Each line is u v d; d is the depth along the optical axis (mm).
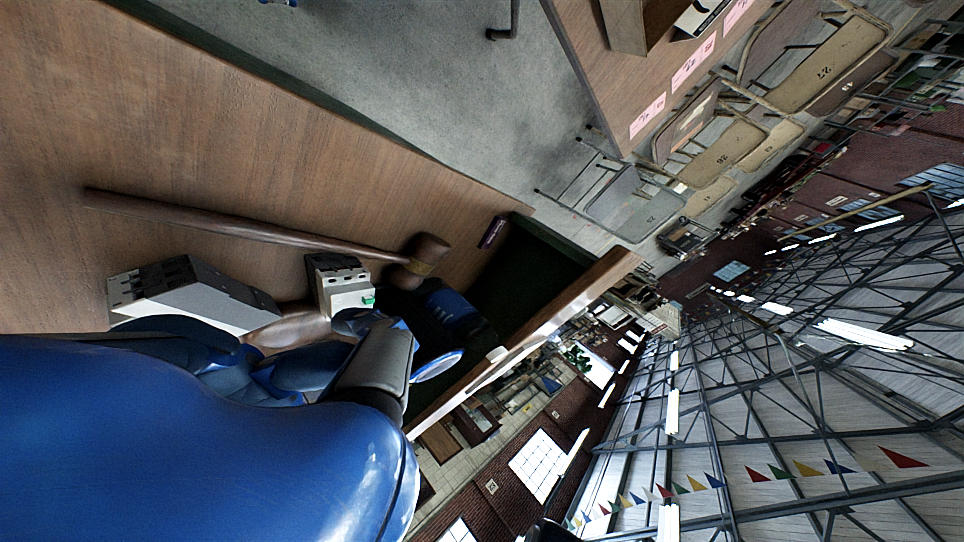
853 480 5105
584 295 375
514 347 421
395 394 61
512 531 6146
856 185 10607
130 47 121
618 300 6277
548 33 983
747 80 1321
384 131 562
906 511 4182
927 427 5359
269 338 302
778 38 1159
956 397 5532
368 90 819
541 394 11001
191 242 199
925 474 4709
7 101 115
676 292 27142
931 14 3703
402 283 341
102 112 131
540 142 1428
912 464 3026
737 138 1404
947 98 6134
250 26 600
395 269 343
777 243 22568
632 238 1757
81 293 187
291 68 689
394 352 76
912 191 5310
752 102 1331
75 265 172
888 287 9348
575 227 2731
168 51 127
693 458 7457
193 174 168
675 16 377
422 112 961
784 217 17232
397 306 341
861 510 4553
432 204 304
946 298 7310
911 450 5230
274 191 202
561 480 8031
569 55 400
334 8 647
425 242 314
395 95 870
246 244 223
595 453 9513
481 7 808
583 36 383
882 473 5019
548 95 1208
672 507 3424
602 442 10199
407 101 904
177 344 65
